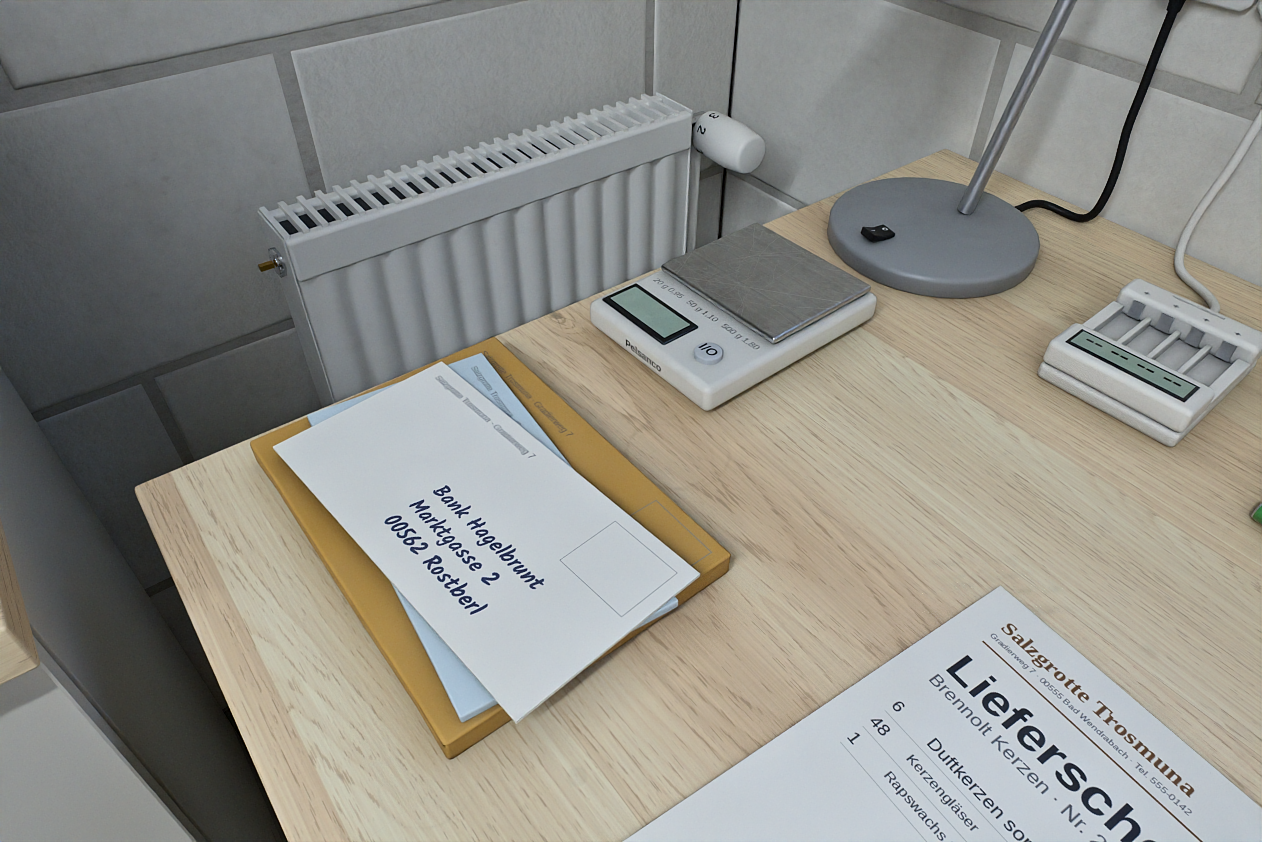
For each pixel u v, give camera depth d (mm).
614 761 362
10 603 359
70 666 415
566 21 825
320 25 690
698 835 338
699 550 425
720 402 518
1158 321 565
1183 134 638
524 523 428
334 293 723
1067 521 462
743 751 365
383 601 401
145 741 501
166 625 911
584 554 414
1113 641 407
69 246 666
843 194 698
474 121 823
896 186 704
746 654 400
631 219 897
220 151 696
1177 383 500
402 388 504
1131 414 512
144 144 659
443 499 440
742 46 964
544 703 381
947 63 770
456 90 794
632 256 927
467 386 506
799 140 953
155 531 453
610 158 826
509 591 398
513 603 393
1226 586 431
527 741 368
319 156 749
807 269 587
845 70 863
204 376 795
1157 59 608
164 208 693
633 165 849
